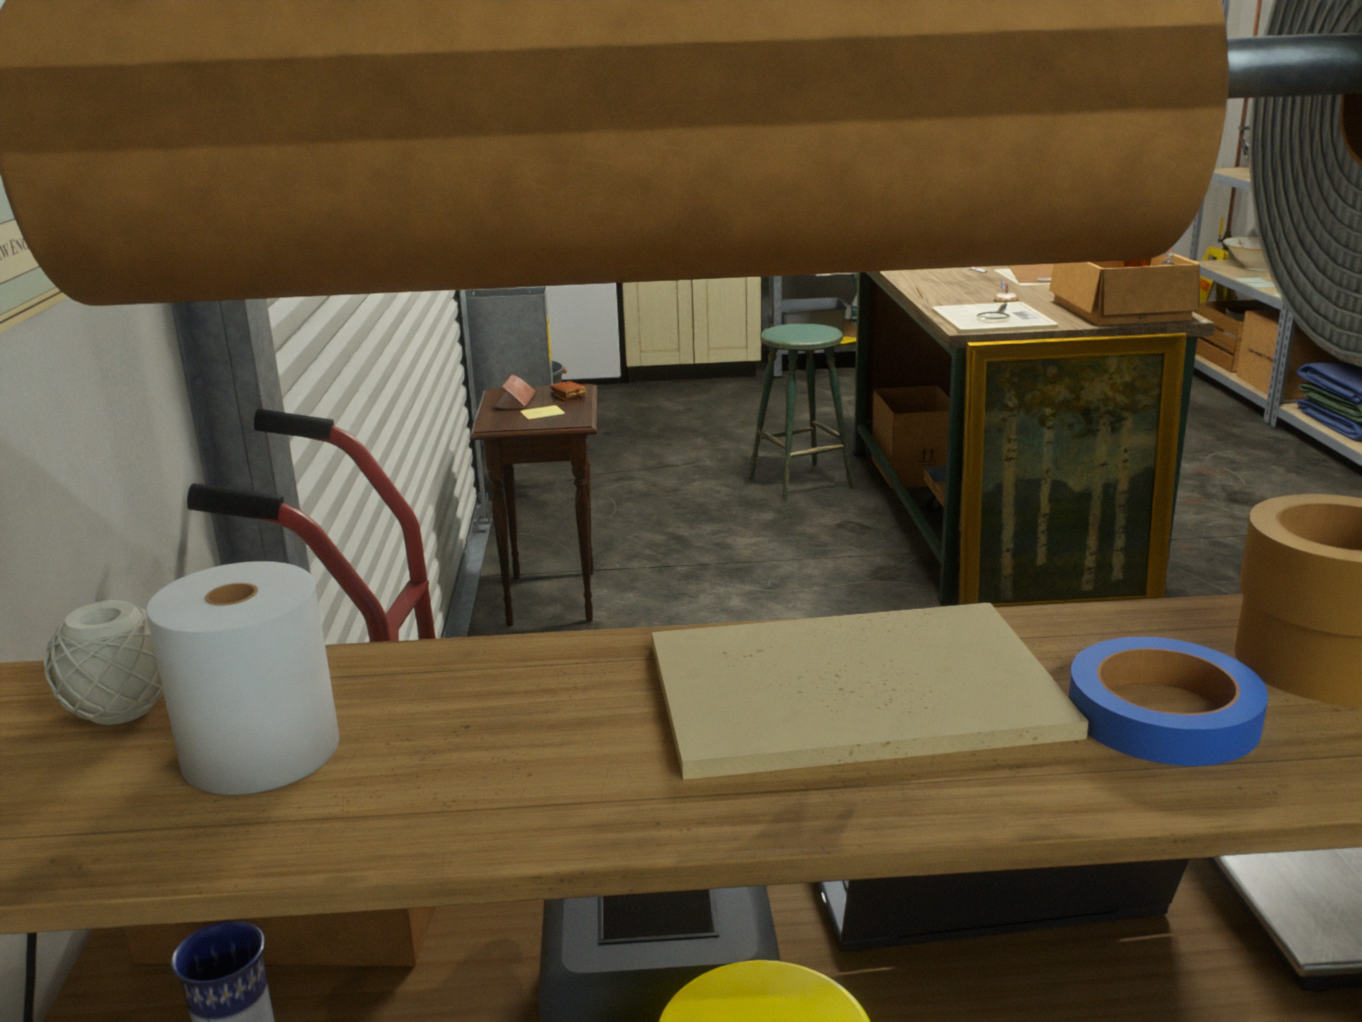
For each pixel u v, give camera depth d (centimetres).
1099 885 116.1
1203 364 583.9
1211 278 571.7
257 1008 98.2
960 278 414.3
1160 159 62.7
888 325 499.5
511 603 391.1
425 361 351.1
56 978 126.8
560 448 354.5
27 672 84.3
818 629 83.7
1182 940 117.7
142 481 156.3
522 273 66.4
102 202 60.6
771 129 60.8
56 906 61.8
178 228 61.7
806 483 481.3
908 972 115.0
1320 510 79.7
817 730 72.0
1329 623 73.3
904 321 499.1
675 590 395.9
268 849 65.2
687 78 60.2
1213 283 605.8
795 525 442.5
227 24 59.9
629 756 72.3
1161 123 61.8
